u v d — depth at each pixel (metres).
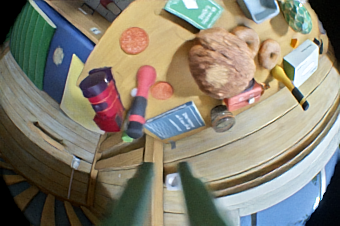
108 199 0.565
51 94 0.663
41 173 0.384
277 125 0.245
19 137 0.280
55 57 0.432
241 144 0.314
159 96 0.297
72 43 0.409
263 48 0.166
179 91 0.296
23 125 0.358
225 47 0.114
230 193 0.231
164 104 0.331
